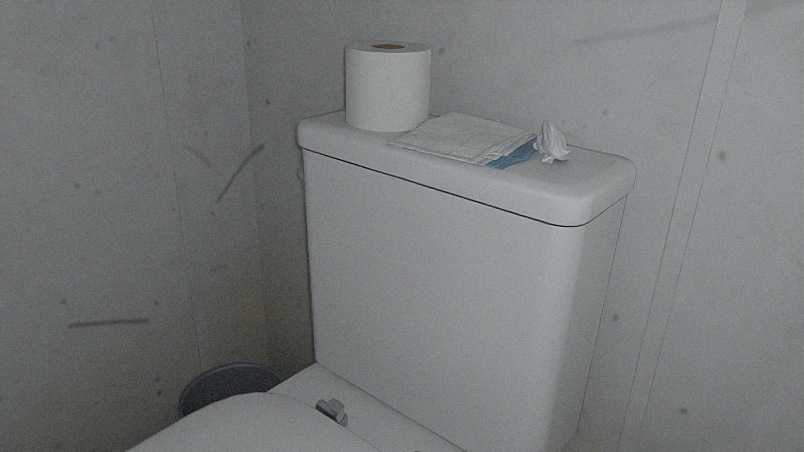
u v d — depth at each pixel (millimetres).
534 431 709
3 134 846
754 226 650
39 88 865
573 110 741
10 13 811
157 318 1133
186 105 1055
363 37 920
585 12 695
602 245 666
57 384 1014
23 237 905
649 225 724
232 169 1171
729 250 674
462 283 698
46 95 875
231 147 1154
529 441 716
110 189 990
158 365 1165
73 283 986
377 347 838
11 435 977
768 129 614
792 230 628
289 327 1303
